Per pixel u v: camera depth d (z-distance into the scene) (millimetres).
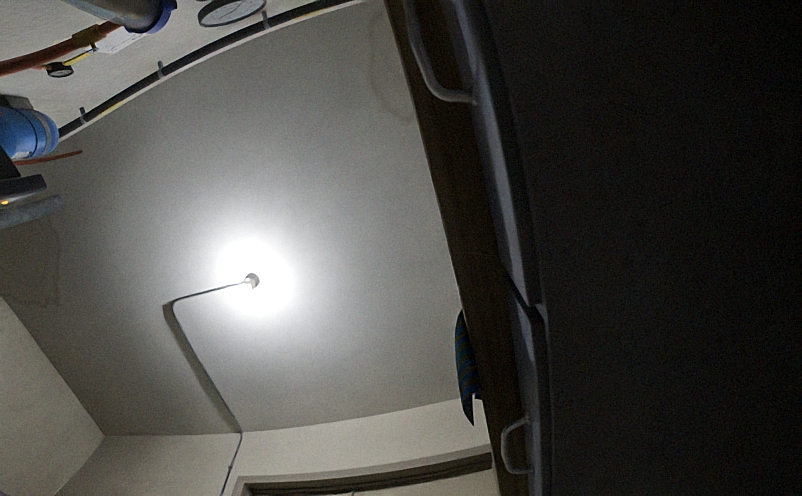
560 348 373
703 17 255
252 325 2724
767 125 288
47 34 933
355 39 2063
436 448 2565
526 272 357
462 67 376
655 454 456
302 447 2853
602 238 331
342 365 2848
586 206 320
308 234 2483
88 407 3146
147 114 2163
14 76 1111
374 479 2486
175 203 2390
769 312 370
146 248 2502
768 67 269
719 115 286
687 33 260
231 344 2786
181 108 2166
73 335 2804
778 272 349
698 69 271
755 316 371
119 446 3118
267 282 2601
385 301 2658
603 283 347
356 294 2637
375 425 2927
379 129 2257
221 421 3095
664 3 252
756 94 277
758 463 483
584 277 345
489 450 2405
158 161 2283
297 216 2440
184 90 2125
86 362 2915
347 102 2197
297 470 2626
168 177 2325
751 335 382
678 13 254
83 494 2599
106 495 2538
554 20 264
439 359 2836
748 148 296
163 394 3005
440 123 427
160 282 2600
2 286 2618
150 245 2495
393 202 2416
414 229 2479
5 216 1892
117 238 2470
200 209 2410
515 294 438
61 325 2767
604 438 430
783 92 277
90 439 3103
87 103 1688
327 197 2400
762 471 491
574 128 296
